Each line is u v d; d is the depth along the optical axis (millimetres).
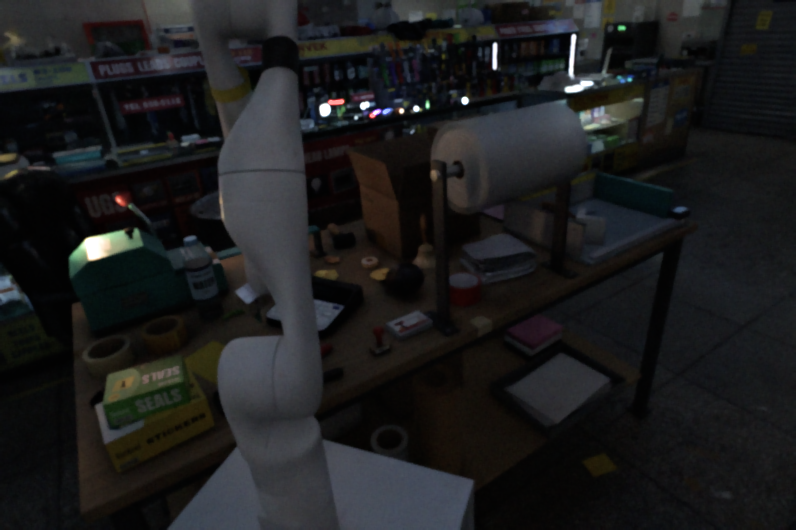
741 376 2127
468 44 3772
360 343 1114
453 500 702
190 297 1296
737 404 1982
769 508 1571
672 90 4675
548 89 4070
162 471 818
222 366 503
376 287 1343
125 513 825
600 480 1705
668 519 1560
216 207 2438
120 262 1169
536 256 1337
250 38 521
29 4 6009
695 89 4895
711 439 1833
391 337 1128
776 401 1983
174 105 3737
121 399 811
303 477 562
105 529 1648
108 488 793
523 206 1529
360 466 766
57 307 1822
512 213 1582
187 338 1166
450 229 1546
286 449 548
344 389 978
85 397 1000
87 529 1652
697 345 2338
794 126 5500
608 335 2455
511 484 1715
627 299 2743
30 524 1683
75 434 2058
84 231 2087
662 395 2056
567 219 1274
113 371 1053
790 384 2065
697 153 5248
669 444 1825
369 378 1004
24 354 2403
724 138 5739
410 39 4668
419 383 1377
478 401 1820
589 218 1441
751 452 1769
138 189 2430
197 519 698
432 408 1348
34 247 1764
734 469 1710
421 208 1451
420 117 3226
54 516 1706
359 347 1101
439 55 3568
